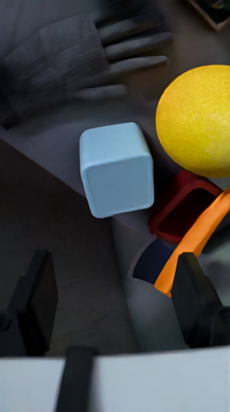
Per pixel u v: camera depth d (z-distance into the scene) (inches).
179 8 6.72
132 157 9.40
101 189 10.11
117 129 10.64
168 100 8.36
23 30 4.94
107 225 29.47
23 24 4.70
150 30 7.36
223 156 9.25
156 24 6.87
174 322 21.39
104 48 7.07
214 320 3.64
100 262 24.06
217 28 7.54
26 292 2.95
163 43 7.78
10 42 5.08
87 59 7.09
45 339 3.40
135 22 6.39
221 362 2.34
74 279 19.22
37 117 8.76
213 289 4.58
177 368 2.16
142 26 6.68
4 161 16.53
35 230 17.39
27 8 4.16
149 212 17.30
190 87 7.73
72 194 25.33
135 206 11.72
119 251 27.99
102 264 24.21
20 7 3.94
